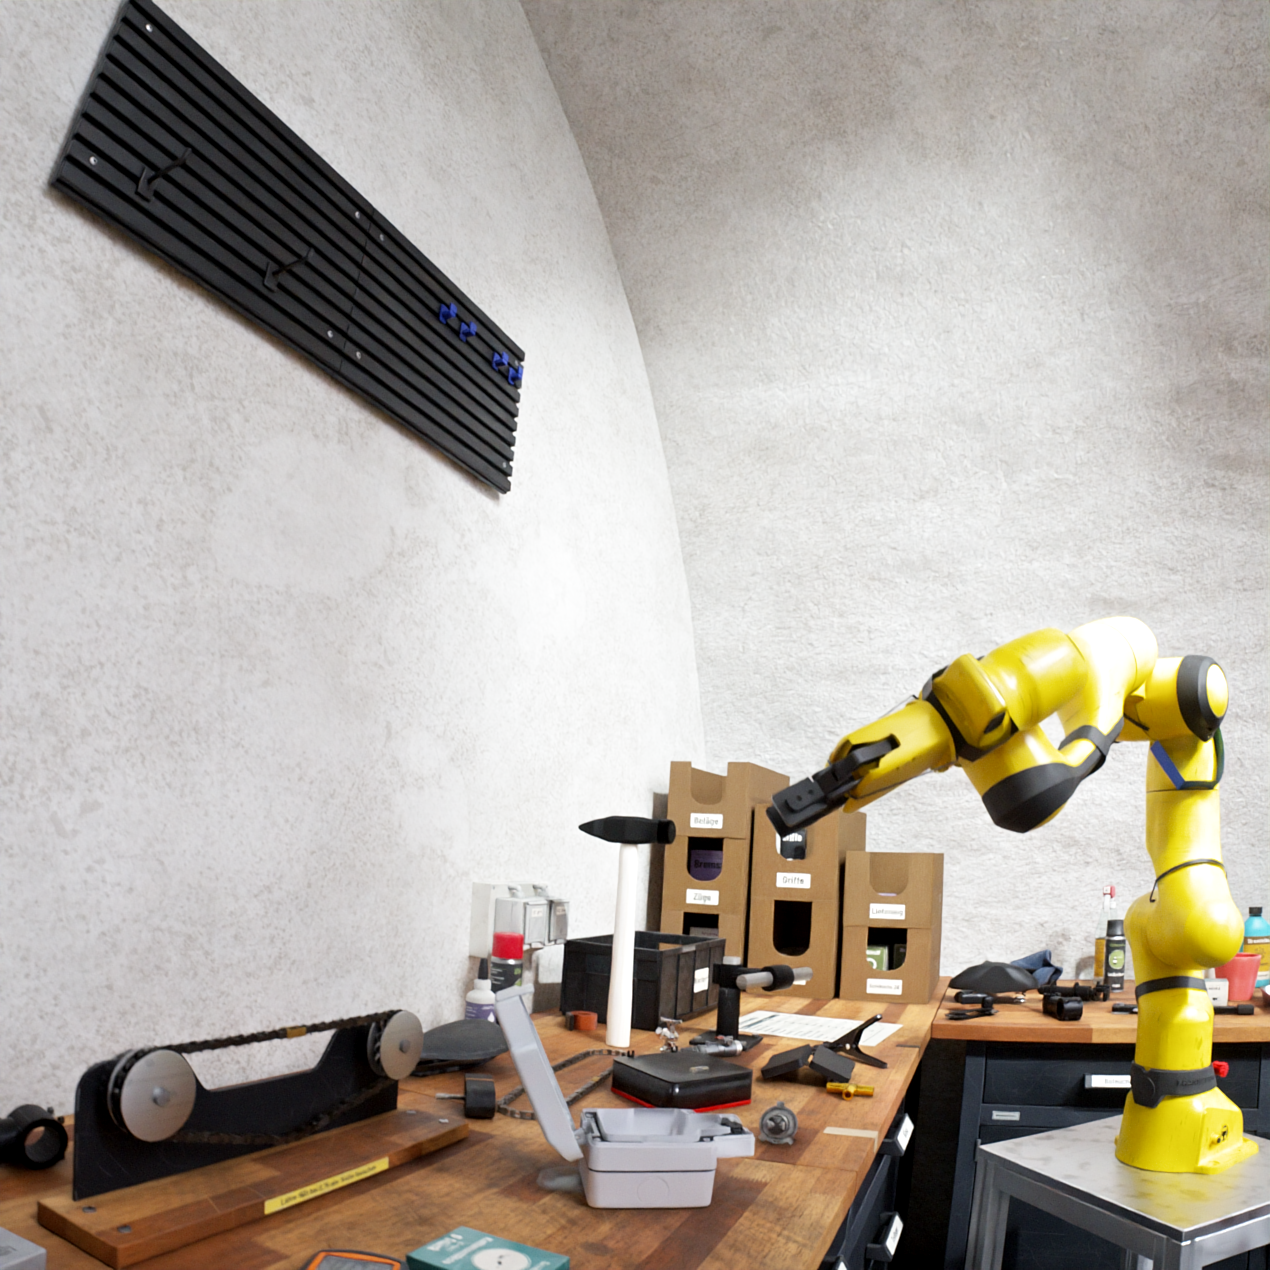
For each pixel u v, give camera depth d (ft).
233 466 3.376
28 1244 1.484
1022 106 5.271
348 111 3.948
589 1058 4.155
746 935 6.601
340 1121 2.632
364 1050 2.729
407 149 4.411
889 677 7.655
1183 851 3.532
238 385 3.388
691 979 5.296
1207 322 5.673
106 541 2.823
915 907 6.082
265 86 3.425
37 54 2.429
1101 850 7.069
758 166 6.147
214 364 3.267
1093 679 3.252
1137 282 5.723
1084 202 5.534
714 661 8.237
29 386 2.522
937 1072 7.373
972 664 2.536
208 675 3.248
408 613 4.426
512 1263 1.796
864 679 7.735
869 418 6.962
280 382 3.608
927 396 6.715
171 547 3.093
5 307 2.420
